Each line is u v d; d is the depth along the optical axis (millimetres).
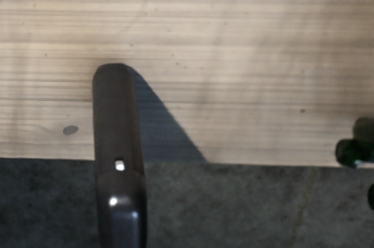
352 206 1539
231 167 1488
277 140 355
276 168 1483
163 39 322
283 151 359
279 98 339
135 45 325
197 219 1588
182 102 343
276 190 1522
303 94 337
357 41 317
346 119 344
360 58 323
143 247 277
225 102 342
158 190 1540
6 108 351
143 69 332
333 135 351
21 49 329
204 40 321
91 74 336
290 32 316
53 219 1612
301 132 351
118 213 264
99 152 285
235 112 345
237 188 1524
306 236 1604
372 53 321
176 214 1582
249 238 1617
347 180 1494
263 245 1628
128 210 263
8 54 331
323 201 1535
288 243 1623
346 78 330
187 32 319
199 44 322
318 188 1512
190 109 346
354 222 1569
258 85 335
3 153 369
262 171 1491
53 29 322
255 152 360
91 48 327
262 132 352
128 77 318
